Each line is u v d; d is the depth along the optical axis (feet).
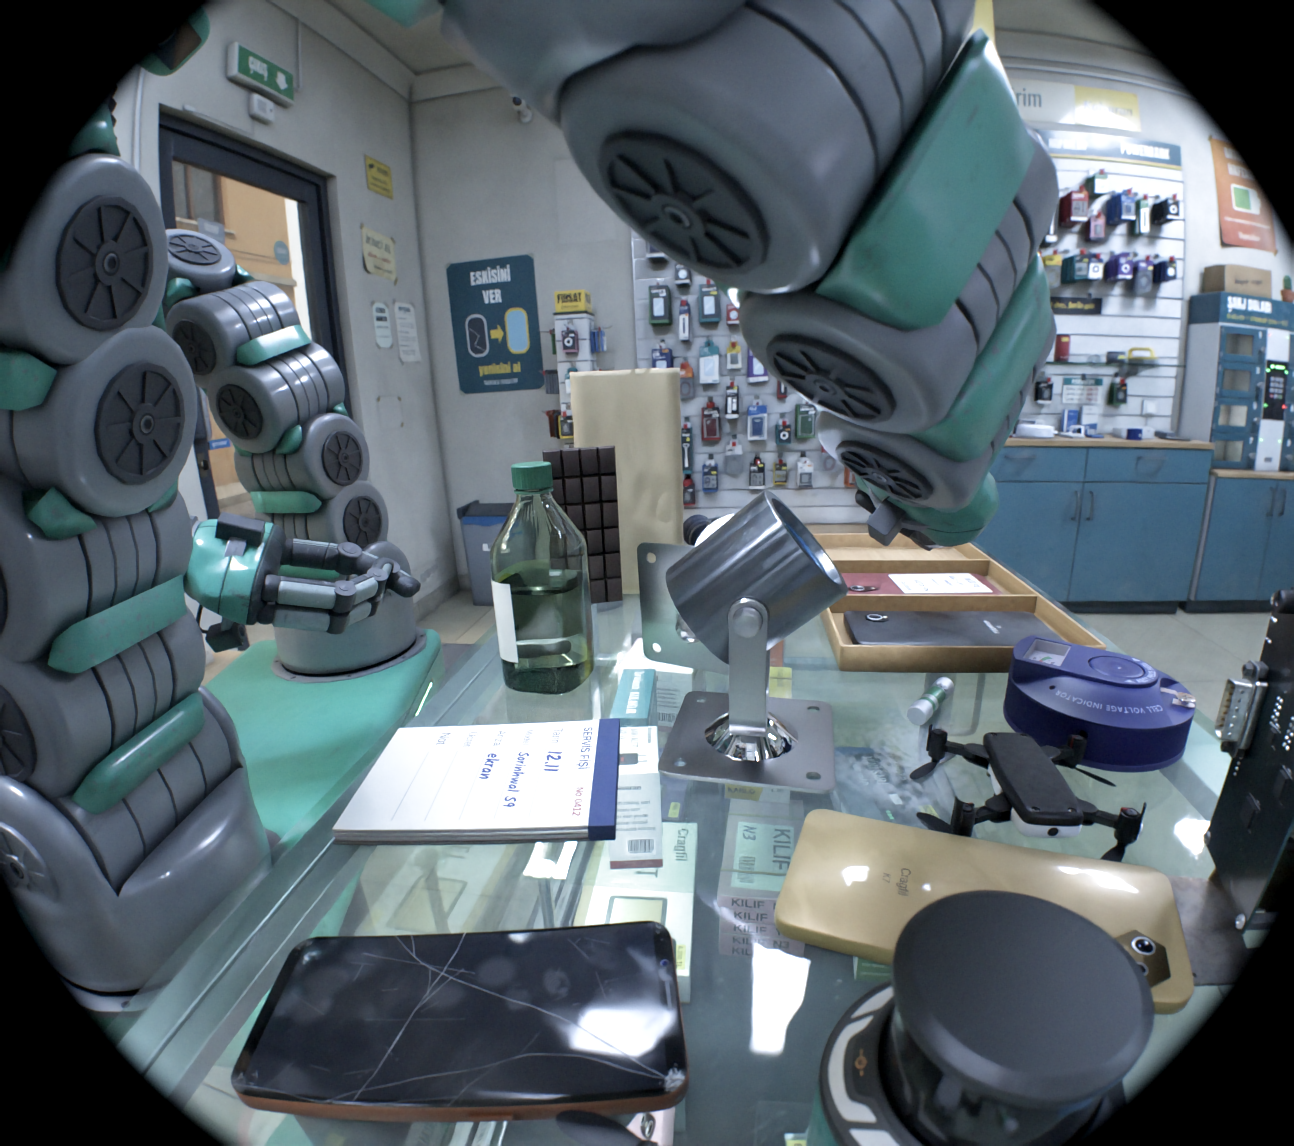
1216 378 8.694
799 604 1.057
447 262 10.715
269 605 1.425
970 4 0.419
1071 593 9.654
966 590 1.939
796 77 0.364
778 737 1.210
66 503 0.791
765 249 0.469
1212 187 8.541
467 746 1.220
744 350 10.423
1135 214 8.788
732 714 1.110
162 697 1.064
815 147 0.383
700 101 0.363
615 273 10.407
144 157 5.082
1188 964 0.624
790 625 1.094
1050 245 9.160
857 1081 0.469
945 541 1.201
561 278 10.547
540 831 0.985
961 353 0.560
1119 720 1.055
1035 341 0.690
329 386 2.126
